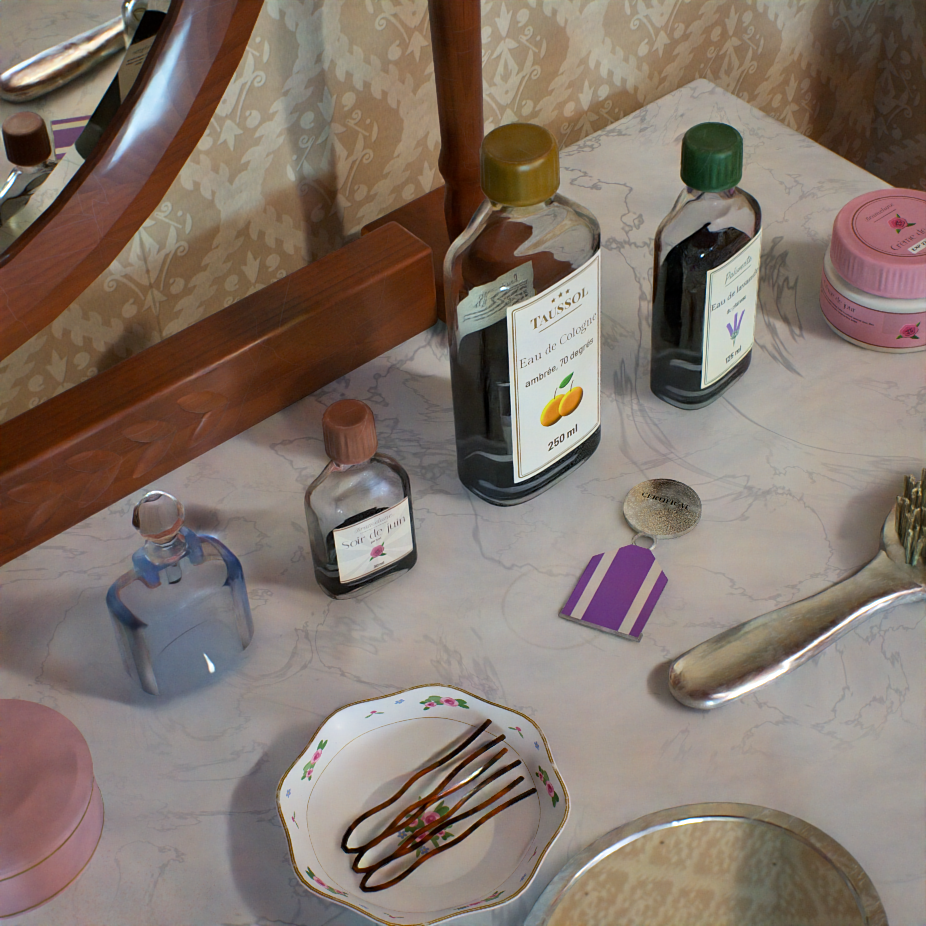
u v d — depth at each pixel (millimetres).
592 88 979
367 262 824
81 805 642
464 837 640
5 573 763
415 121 908
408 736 678
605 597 733
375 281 817
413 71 890
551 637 723
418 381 833
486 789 666
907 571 724
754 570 743
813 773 672
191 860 659
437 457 798
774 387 818
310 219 898
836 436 794
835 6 1077
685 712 694
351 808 663
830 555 746
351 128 884
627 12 965
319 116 866
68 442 752
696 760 678
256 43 820
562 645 720
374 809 653
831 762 675
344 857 646
